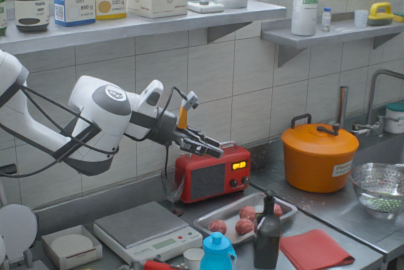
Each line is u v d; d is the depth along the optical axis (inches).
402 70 108.38
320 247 67.83
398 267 98.97
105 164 47.52
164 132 50.67
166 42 72.07
